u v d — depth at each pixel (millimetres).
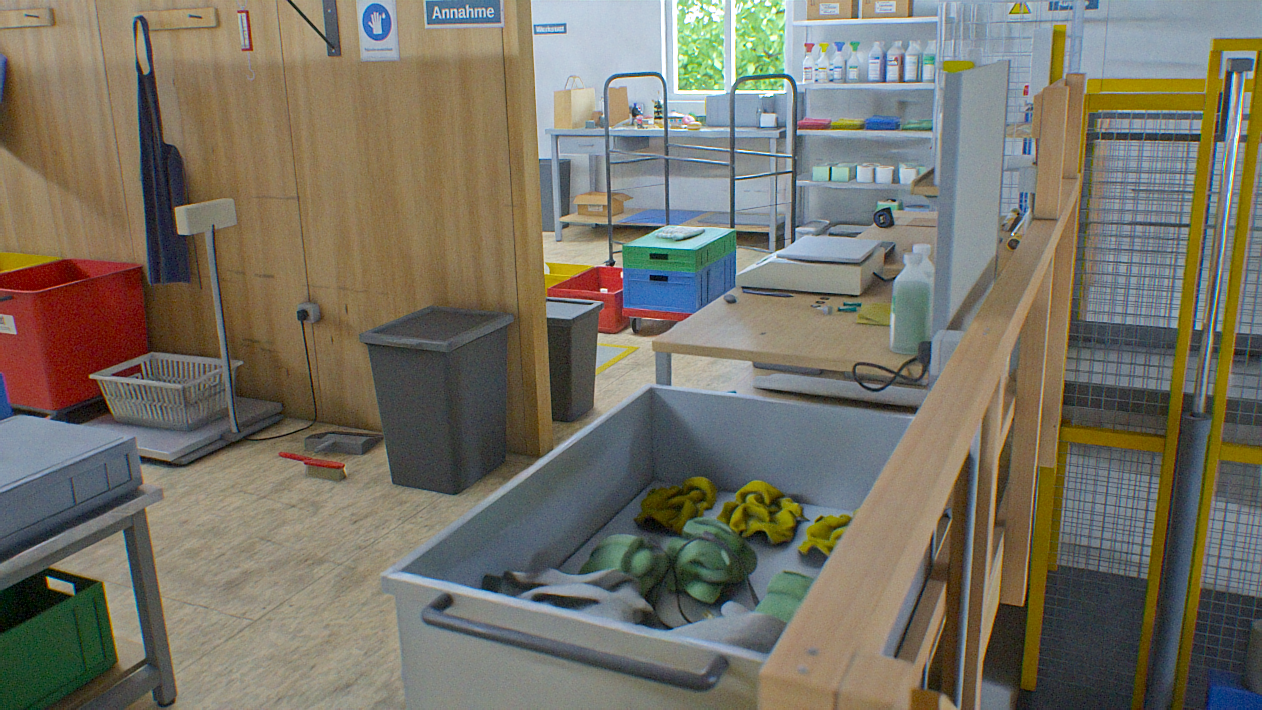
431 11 3683
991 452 1982
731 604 1632
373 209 4020
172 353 4709
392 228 4005
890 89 7493
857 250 2674
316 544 3354
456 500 3646
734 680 1316
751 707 1316
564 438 4180
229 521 3534
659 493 2197
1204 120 3796
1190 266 3941
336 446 4094
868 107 7592
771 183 7343
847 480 2152
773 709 944
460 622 1394
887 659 953
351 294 4176
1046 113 2986
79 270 4768
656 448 2325
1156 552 4267
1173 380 4071
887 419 2081
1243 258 3858
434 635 1517
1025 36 7030
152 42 4278
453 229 3887
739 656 1290
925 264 2235
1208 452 4084
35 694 2291
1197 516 4093
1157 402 4210
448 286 3965
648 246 5393
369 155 3962
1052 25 6943
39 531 2189
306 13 3915
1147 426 4250
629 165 8511
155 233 4410
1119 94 3897
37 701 2298
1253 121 3731
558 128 7921
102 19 4363
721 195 8245
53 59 4548
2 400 2545
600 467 2098
